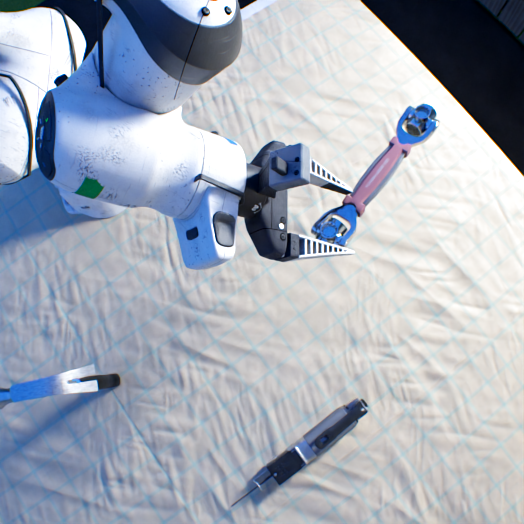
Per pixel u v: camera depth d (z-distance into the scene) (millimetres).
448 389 793
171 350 813
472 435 775
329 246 513
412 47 1975
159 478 764
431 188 878
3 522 744
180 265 848
